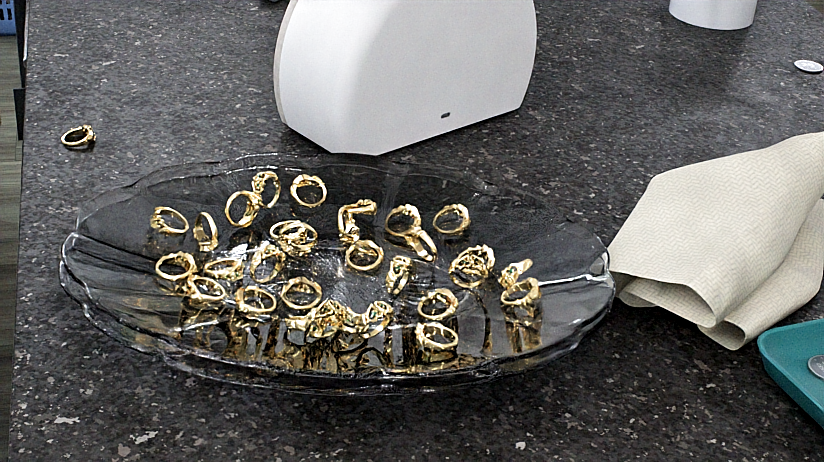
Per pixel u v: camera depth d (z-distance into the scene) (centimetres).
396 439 59.2
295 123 86.6
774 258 69.6
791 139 74.5
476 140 88.6
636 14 114.5
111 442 57.6
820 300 72.9
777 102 98.5
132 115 88.3
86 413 59.3
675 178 73.4
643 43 108.0
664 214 71.4
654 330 68.9
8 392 205.2
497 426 60.6
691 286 65.3
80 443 57.4
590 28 110.4
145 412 59.6
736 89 100.3
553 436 60.2
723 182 72.1
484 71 89.0
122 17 104.8
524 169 85.1
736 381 65.2
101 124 86.7
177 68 96.2
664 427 61.4
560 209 80.5
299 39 83.1
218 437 58.4
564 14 113.1
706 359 66.8
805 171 72.6
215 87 93.5
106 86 92.3
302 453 57.8
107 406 59.8
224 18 106.3
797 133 93.6
